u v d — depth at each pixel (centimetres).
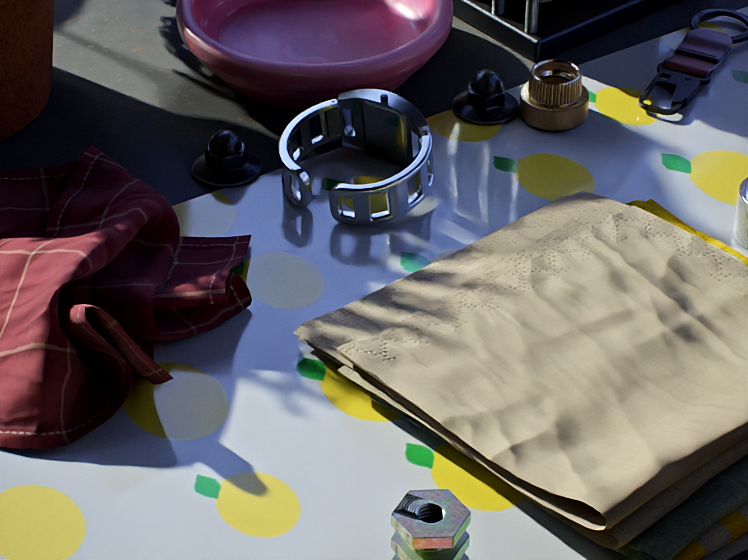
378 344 68.8
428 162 78.6
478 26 90.2
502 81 86.7
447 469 66.2
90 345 69.3
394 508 64.6
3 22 78.8
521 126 83.6
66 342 67.3
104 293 70.9
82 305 66.6
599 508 60.2
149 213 73.4
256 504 64.8
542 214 77.1
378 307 72.0
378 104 79.3
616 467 61.9
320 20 89.4
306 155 81.9
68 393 67.7
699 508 62.1
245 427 67.9
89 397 68.9
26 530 63.8
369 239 76.9
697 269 72.4
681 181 80.2
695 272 72.3
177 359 70.9
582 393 66.7
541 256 73.4
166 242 75.2
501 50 88.9
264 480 65.7
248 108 84.9
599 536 62.0
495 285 71.9
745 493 62.7
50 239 72.2
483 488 65.4
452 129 83.4
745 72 87.1
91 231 74.2
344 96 80.1
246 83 83.4
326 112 80.5
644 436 63.9
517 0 90.2
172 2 92.6
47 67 83.7
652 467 61.4
